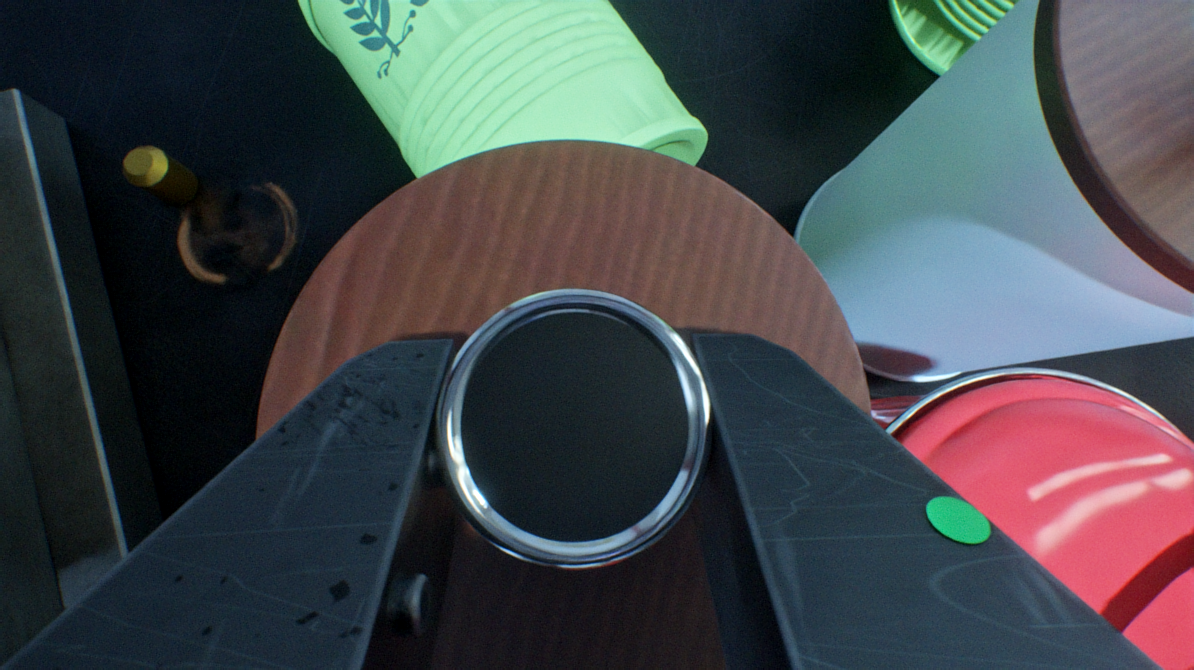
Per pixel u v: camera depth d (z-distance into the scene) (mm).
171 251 282
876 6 325
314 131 295
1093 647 56
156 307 277
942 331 218
